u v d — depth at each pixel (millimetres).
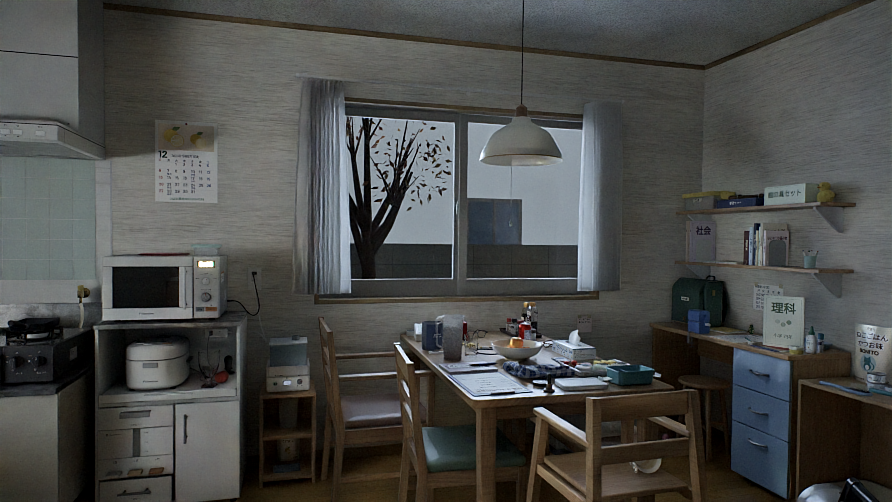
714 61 3683
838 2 2775
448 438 2327
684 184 3771
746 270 3430
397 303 3306
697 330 3301
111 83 2900
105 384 2631
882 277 2643
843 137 2832
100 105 2829
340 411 2501
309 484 2904
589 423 1611
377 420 2587
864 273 2726
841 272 2757
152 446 2585
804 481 2648
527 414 2066
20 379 2319
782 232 3099
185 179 2997
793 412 2703
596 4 2820
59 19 2513
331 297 3323
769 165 3269
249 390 3113
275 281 3130
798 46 3087
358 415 2616
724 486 2941
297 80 3129
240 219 3075
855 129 2773
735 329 3406
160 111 2961
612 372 2188
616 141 3532
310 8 2909
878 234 2662
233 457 2674
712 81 3716
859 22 2757
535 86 3484
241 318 2777
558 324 3570
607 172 3516
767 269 3013
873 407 2665
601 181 3493
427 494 2626
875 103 2679
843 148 2832
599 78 3592
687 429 1723
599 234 3510
